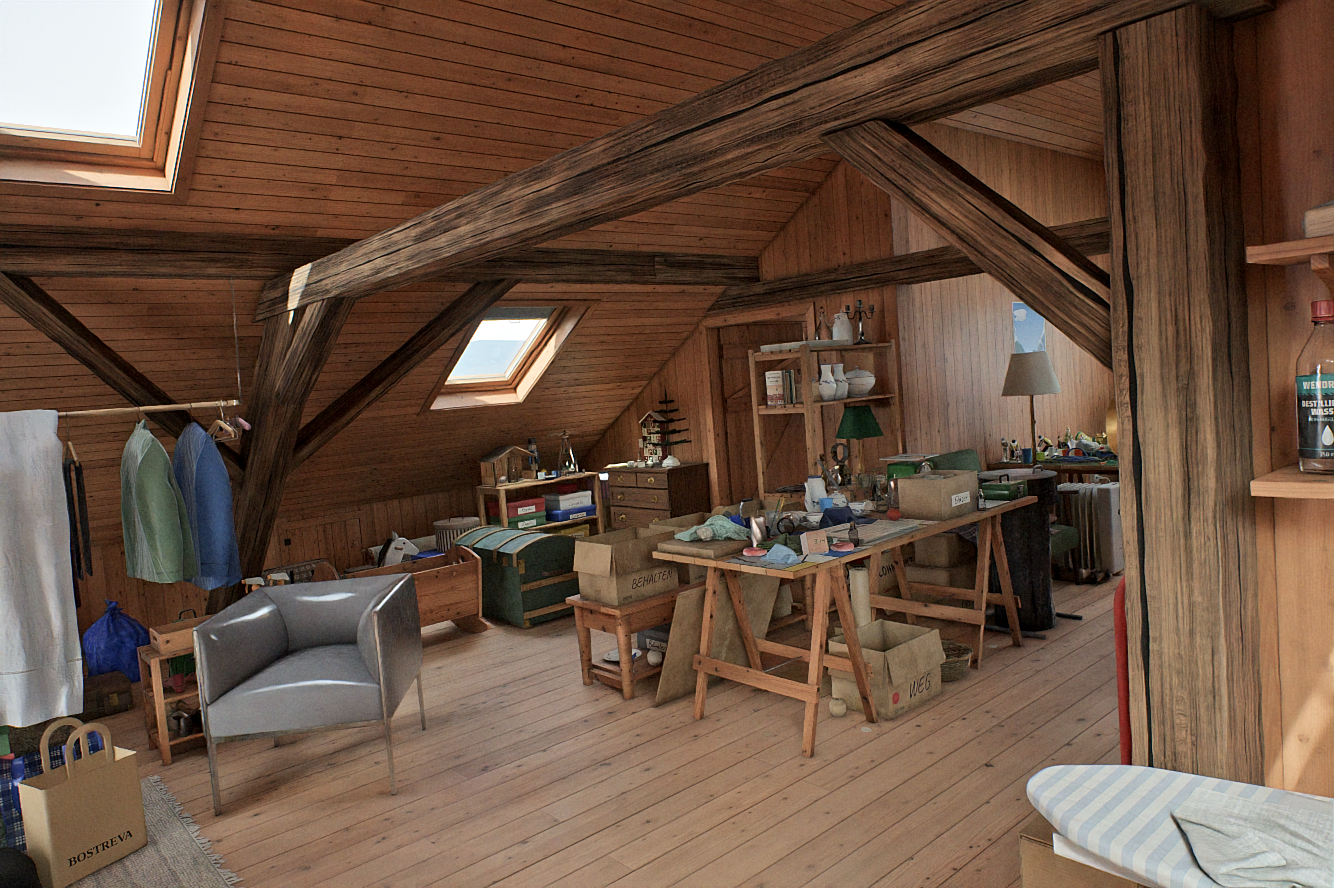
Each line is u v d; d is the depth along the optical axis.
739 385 7.146
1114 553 5.491
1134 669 1.439
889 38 1.654
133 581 6.095
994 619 5.002
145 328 4.381
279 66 3.459
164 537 3.720
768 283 6.314
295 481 6.356
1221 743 1.352
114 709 4.606
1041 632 4.702
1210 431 1.324
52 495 3.534
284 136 3.752
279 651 3.701
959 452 5.850
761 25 4.319
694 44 4.317
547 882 2.703
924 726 3.622
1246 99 1.385
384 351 5.438
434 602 5.306
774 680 3.576
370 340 5.273
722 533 3.830
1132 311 1.401
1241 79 1.388
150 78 3.427
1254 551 1.434
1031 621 4.728
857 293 5.801
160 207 3.793
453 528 6.454
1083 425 7.312
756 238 6.187
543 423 7.301
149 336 4.442
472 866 2.828
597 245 5.433
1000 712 3.700
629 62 4.234
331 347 4.215
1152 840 1.104
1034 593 4.726
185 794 3.549
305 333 4.123
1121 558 5.559
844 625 3.601
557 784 3.367
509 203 2.678
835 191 5.848
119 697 4.621
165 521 3.723
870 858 2.688
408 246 3.233
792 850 2.768
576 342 6.365
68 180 3.510
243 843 3.105
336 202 4.203
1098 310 1.469
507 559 5.656
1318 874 0.971
